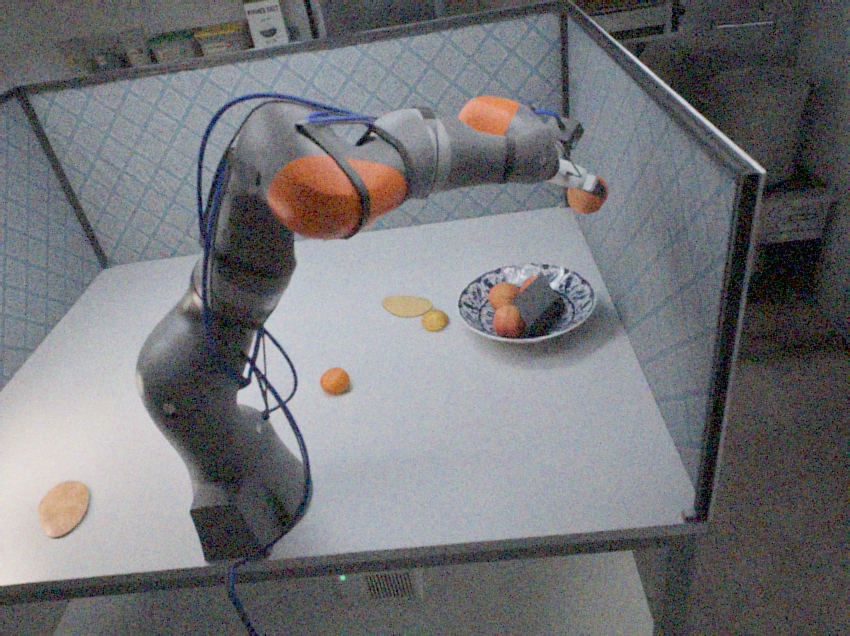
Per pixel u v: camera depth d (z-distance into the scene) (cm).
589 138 173.1
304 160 82.4
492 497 122.4
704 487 106.4
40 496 141.1
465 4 277.3
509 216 218.7
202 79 196.5
